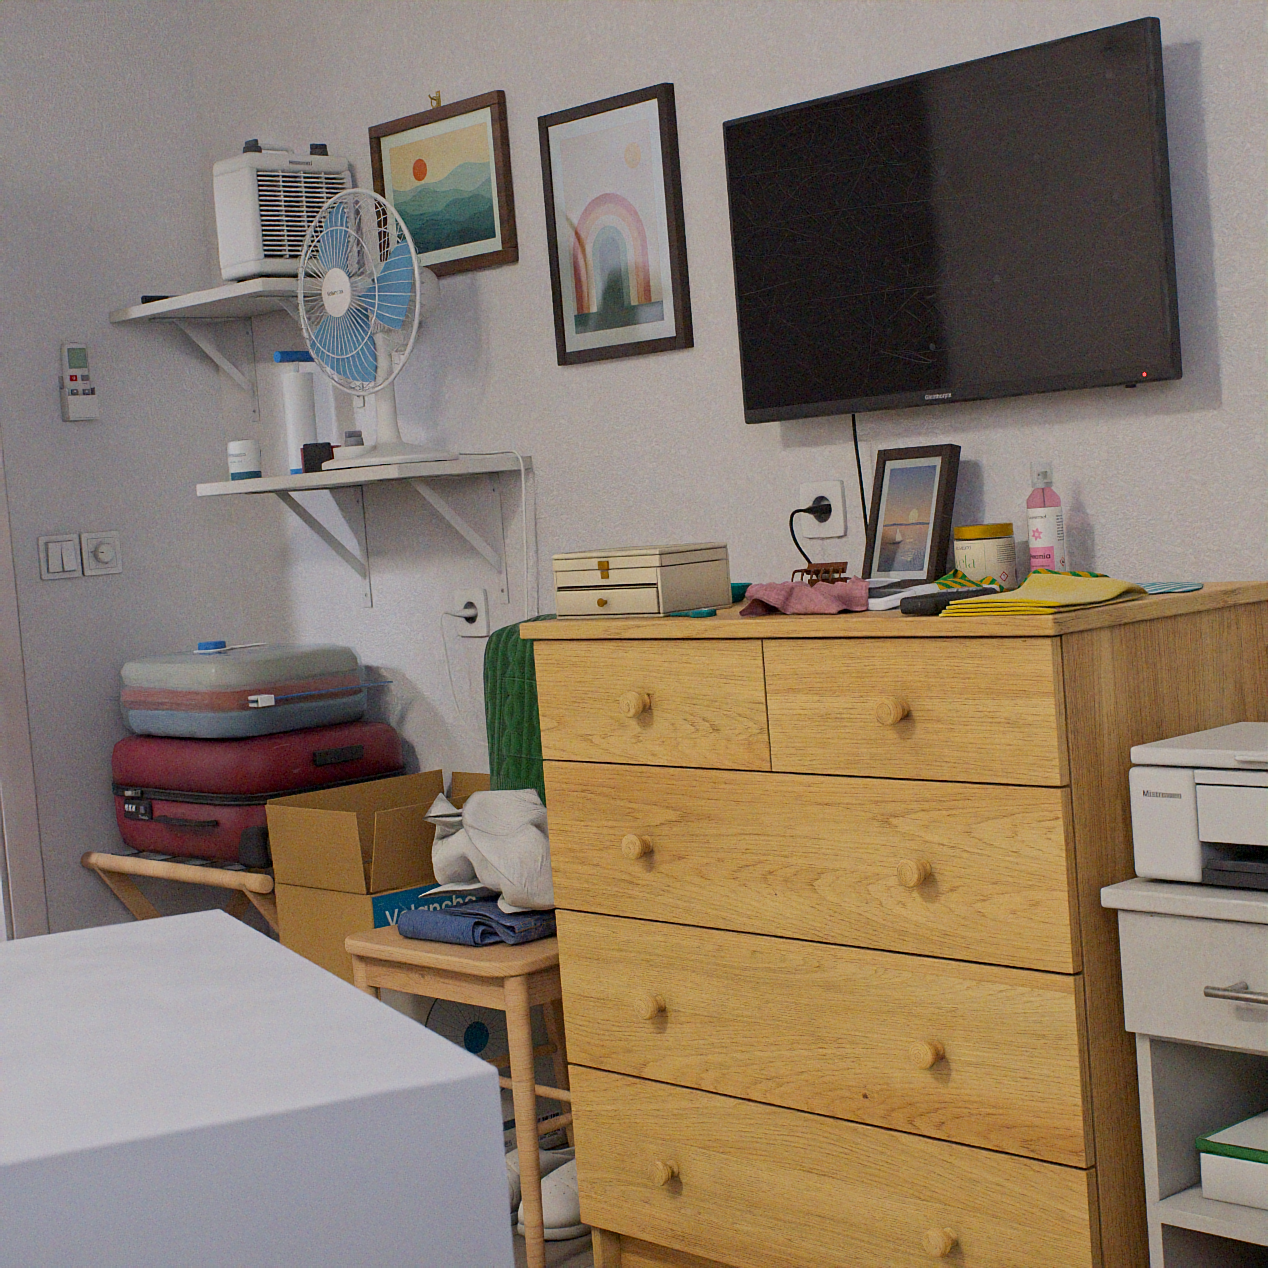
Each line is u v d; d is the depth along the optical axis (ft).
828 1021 8.976
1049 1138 8.210
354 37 13.086
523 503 12.209
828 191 10.129
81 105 13.844
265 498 14.254
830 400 10.248
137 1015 3.555
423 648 13.192
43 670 13.652
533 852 10.545
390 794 12.748
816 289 10.242
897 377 9.942
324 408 13.682
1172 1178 8.133
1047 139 9.225
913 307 9.835
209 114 14.282
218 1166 2.889
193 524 14.364
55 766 13.703
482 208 12.333
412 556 13.180
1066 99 9.137
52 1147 2.826
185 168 14.337
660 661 9.487
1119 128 8.965
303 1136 2.934
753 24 10.764
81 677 13.824
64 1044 3.392
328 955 11.900
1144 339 8.980
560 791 10.058
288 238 12.805
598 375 11.829
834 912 8.891
